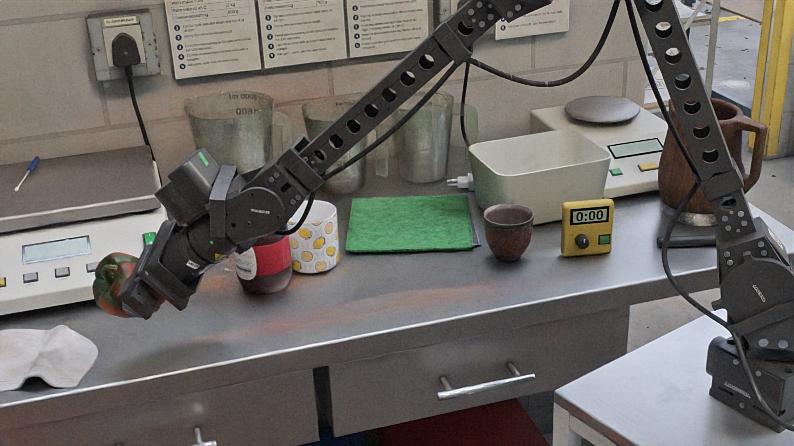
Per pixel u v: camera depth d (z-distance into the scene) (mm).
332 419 1346
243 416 1300
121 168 1550
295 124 1807
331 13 1721
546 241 1511
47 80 1649
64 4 1608
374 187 1729
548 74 1915
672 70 937
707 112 946
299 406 1319
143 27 1615
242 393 1285
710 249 1465
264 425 1316
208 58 1691
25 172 1552
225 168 1131
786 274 972
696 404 1072
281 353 1263
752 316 994
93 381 1219
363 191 1715
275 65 1730
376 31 1758
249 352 1263
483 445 1817
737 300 995
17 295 1349
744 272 981
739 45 5563
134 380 1219
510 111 1924
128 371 1235
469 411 1912
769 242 978
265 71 1750
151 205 1452
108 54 1616
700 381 1110
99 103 1689
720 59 5335
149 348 1282
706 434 1025
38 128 1677
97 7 1625
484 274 1425
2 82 1630
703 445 1009
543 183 1517
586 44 1912
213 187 1094
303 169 1063
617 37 1926
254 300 1385
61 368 1243
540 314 1358
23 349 1290
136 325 1337
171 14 1644
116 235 1427
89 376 1229
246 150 1590
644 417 1055
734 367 1042
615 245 1489
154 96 1712
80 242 1412
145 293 1145
